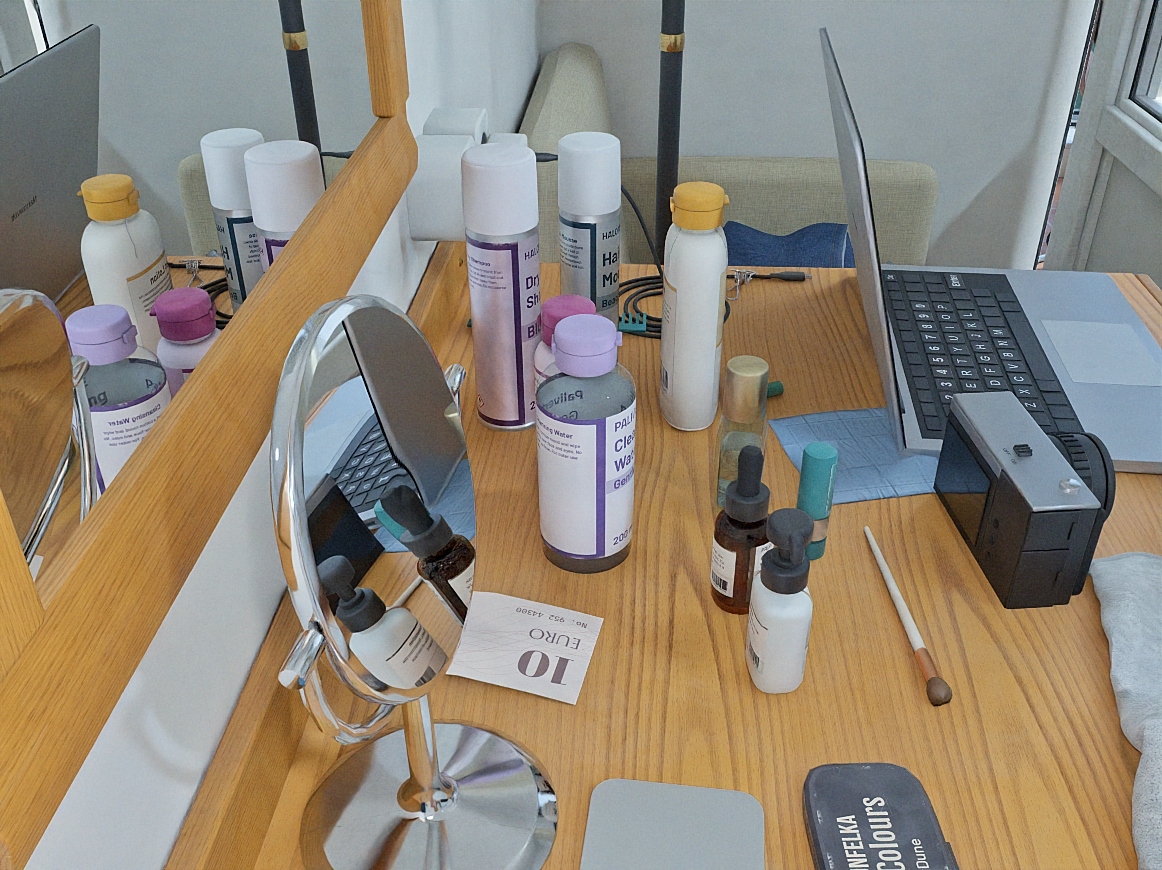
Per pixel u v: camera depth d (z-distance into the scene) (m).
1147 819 0.482
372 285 0.731
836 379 0.846
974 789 0.518
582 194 0.754
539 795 0.505
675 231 0.731
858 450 0.762
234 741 0.477
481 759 0.519
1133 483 0.726
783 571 0.535
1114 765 0.529
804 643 0.552
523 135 0.918
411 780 0.486
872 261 0.676
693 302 0.727
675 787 0.516
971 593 0.635
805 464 0.630
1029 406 0.785
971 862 0.485
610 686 0.577
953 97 1.777
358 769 0.516
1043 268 1.898
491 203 0.696
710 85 1.793
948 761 0.532
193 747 0.456
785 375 0.852
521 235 0.714
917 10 1.710
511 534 0.687
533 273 0.734
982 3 1.698
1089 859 0.486
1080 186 1.748
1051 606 0.623
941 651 0.596
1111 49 1.643
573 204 0.760
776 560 0.537
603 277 0.789
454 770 0.510
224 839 0.447
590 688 0.576
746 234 1.767
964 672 0.582
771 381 0.845
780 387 0.820
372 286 0.731
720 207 0.719
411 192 0.822
